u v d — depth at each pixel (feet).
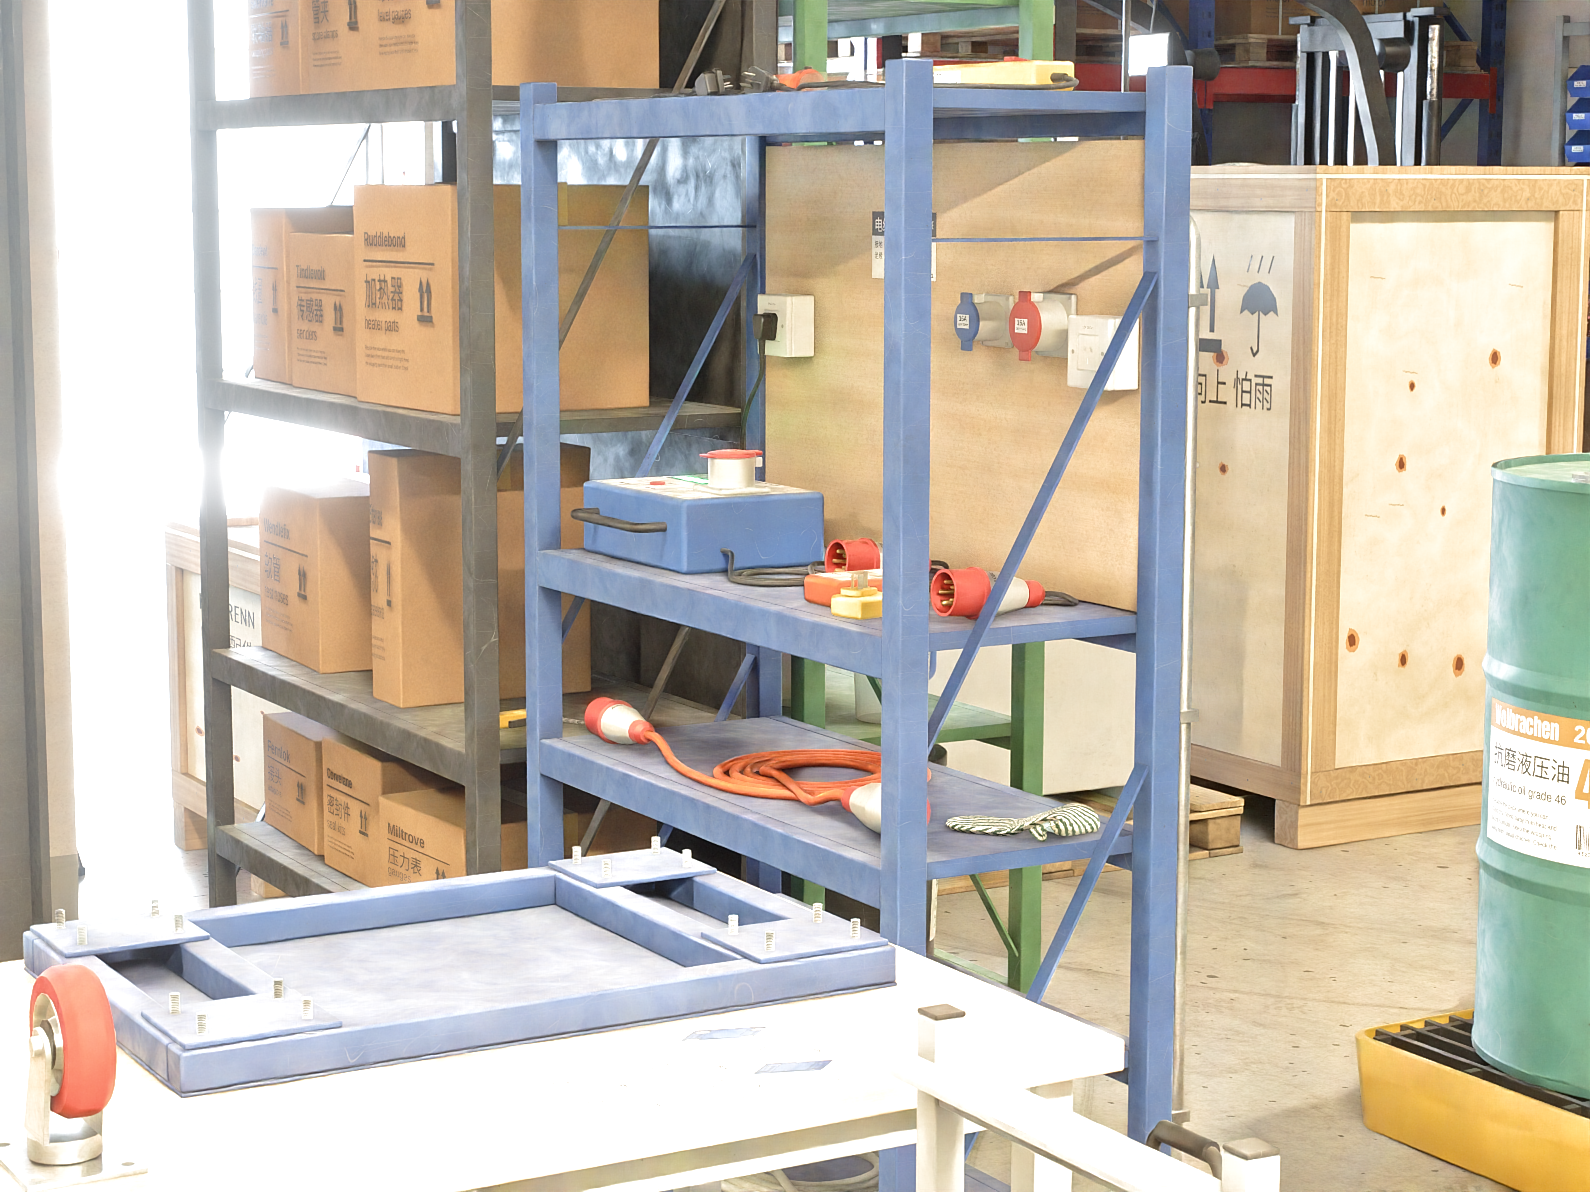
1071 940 18.734
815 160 13.647
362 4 15.153
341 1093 6.959
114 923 8.041
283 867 16.465
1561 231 21.817
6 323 17.245
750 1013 7.634
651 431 15.837
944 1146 6.681
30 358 17.096
